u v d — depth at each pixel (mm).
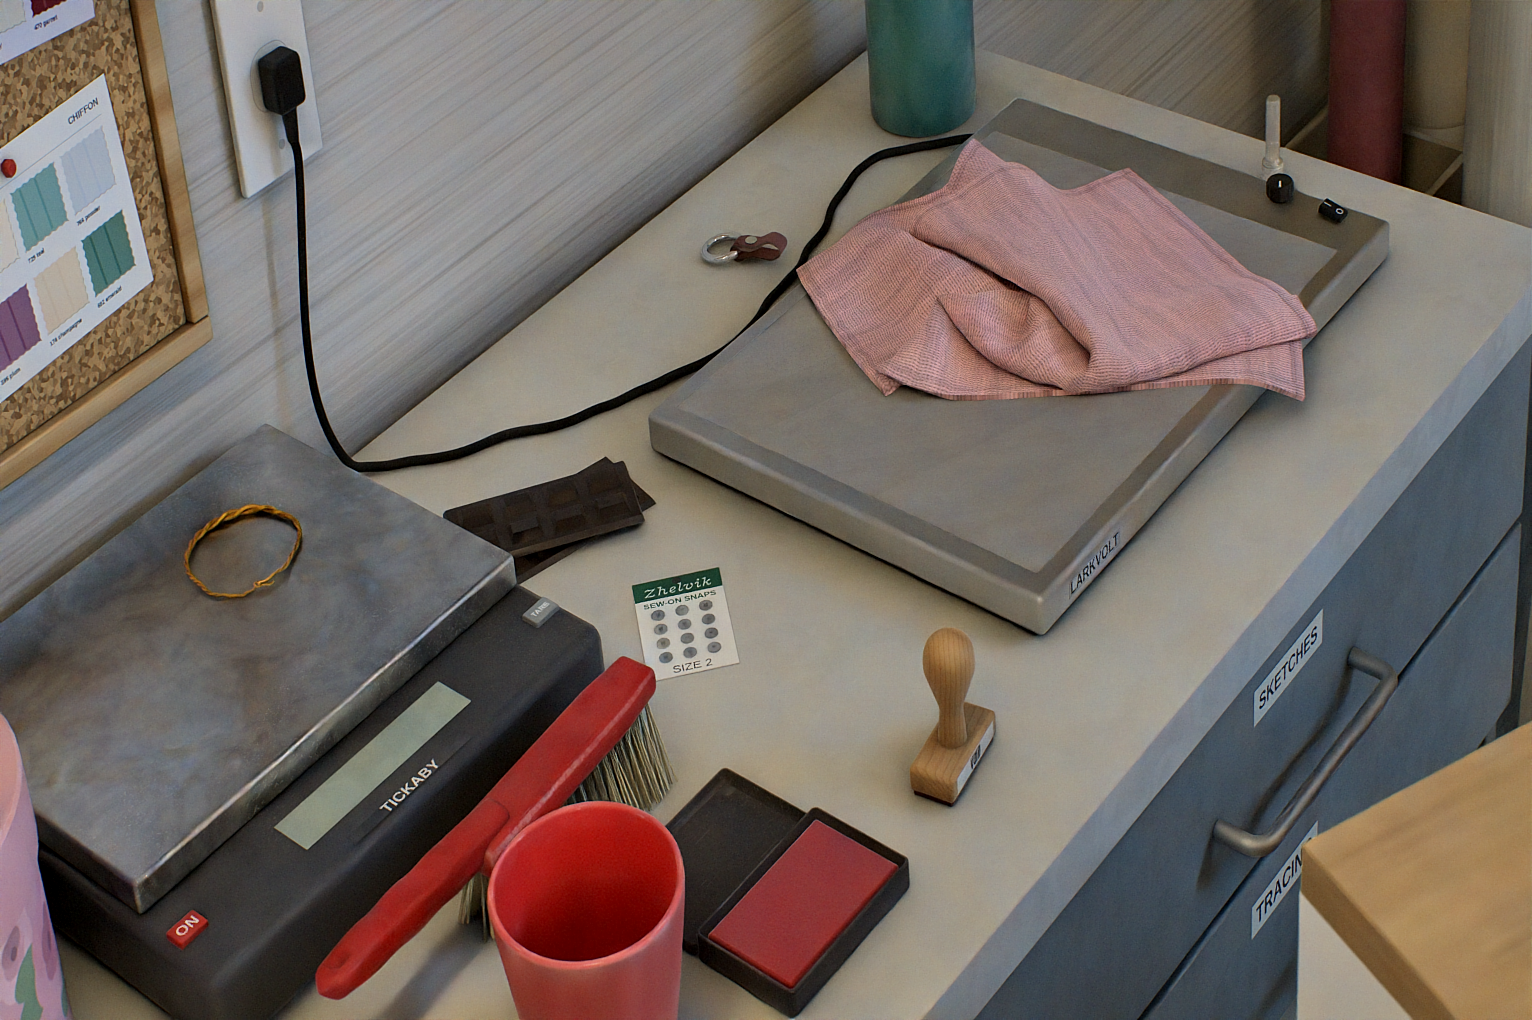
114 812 1498
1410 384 1817
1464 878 938
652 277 2023
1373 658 1796
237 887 1473
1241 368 1790
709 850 1534
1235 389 1782
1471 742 2031
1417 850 951
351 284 1867
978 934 1466
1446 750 1992
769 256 2015
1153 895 1642
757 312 1958
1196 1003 1730
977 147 1974
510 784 1495
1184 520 1728
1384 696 1769
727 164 2142
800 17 2211
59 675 1598
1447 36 2853
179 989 1447
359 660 1580
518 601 1643
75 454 1705
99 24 1631
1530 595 2702
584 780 1548
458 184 1930
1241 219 1940
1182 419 1760
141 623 1629
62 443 1672
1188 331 1808
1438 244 1946
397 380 1925
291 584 1644
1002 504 1708
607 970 1332
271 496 1718
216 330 1777
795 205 2082
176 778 1515
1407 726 1918
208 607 1634
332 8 1796
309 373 1825
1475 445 1903
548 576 1752
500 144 1956
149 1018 1482
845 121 2176
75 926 1510
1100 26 2597
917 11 2094
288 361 1835
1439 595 1911
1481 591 1977
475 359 1961
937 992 1436
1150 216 1948
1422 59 2872
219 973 1426
